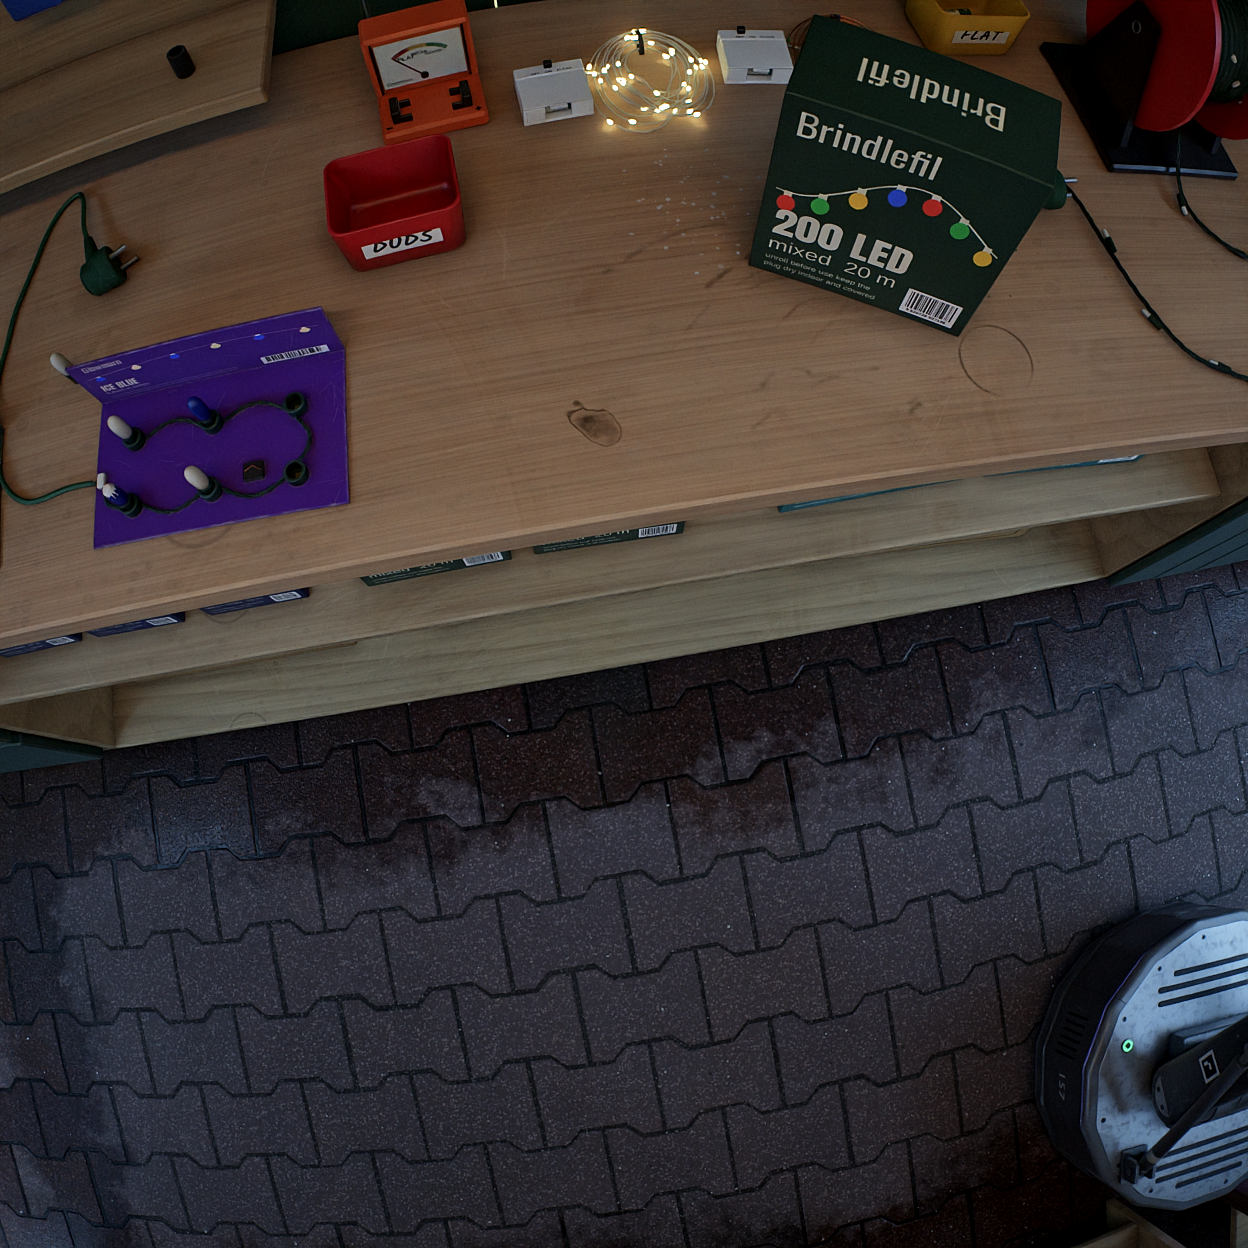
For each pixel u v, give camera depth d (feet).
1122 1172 3.500
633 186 2.190
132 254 2.164
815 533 3.393
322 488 1.996
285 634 3.301
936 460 2.027
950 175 1.582
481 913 4.618
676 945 4.590
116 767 4.762
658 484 2.008
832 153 1.650
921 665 4.917
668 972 4.556
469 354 2.079
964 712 4.857
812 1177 4.291
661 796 4.759
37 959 4.493
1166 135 2.248
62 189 2.231
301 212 2.181
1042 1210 4.199
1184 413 2.069
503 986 4.534
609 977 4.555
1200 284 2.164
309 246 2.155
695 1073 4.436
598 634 4.544
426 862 4.676
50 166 1.886
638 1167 4.311
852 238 1.891
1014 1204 4.217
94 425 2.048
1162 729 4.832
